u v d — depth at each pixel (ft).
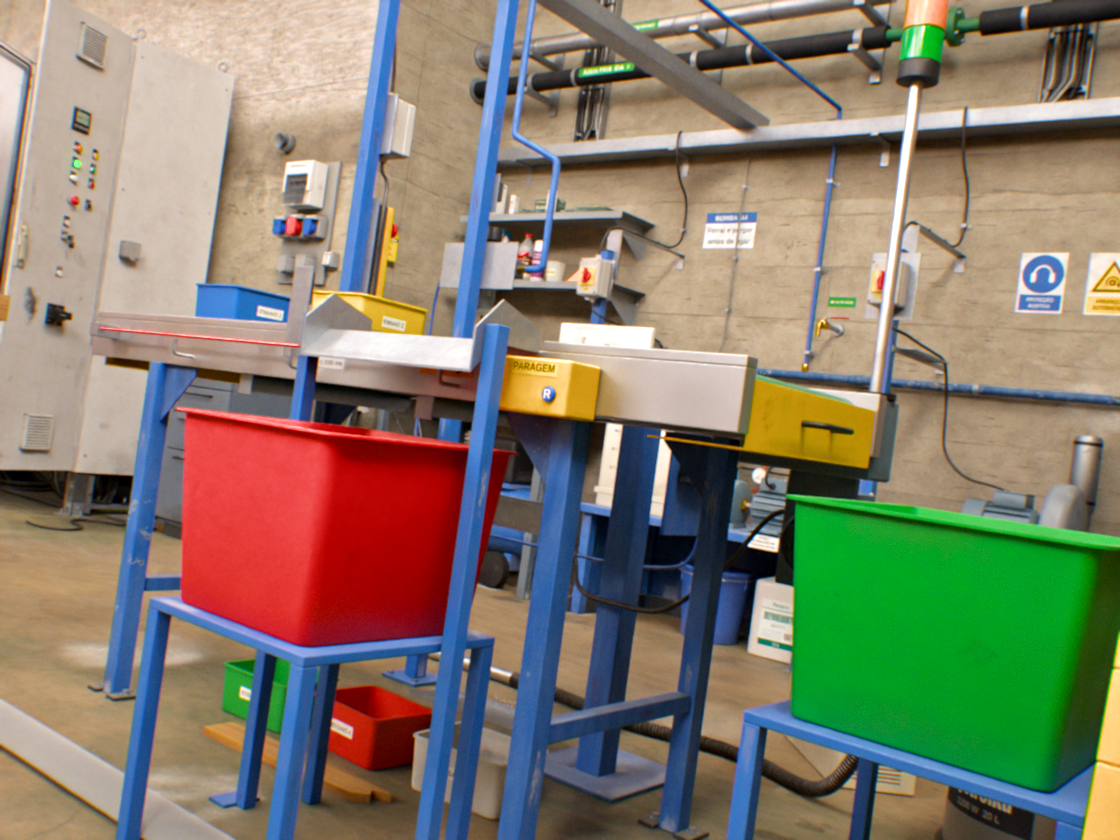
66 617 9.398
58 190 14.785
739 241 14.485
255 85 17.212
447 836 5.186
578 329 6.787
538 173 16.911
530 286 15.655
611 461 13.311
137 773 5.002
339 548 4.485
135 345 7.583
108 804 5.322
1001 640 3.878
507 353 5.347
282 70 16.786
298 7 16.681
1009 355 12.131
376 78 9.171
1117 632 4.199
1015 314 12.133
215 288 7.672
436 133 16.551
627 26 11.657
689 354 4.674
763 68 14.518
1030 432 11.909
